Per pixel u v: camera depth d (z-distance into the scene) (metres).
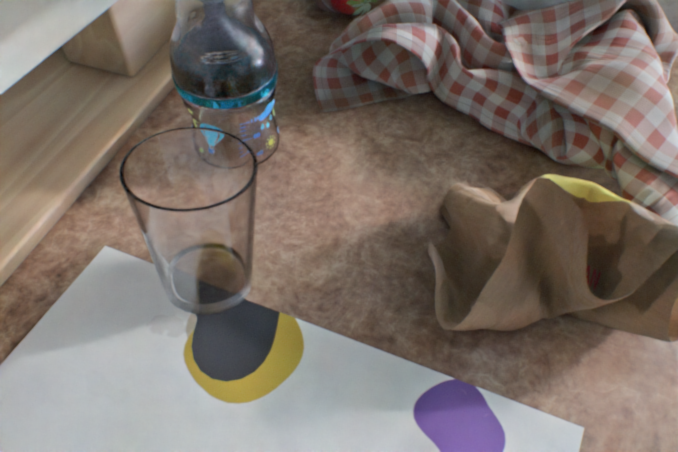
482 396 0.342
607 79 0.415
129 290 0.382
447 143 0.466
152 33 0.492
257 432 0.328
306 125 0.477
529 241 0.356
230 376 0.348
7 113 0.463
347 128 0.475
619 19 0.456
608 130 0.422
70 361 0.352
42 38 0.363
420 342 0.365
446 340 0.366
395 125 0.478
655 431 0.333
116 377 0.347
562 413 0.339
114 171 0.446
